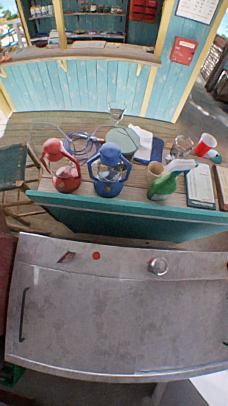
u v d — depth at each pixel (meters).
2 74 1.370
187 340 0.512
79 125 0.817
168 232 1.010
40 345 0.469
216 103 2.463
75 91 1.758
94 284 0.573
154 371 0.461
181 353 0.491
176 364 0.472
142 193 0.688
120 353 0.476
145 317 0.552
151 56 1.219
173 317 0.552
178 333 0.526
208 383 0.658
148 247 1.486
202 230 0.874
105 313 0.535
